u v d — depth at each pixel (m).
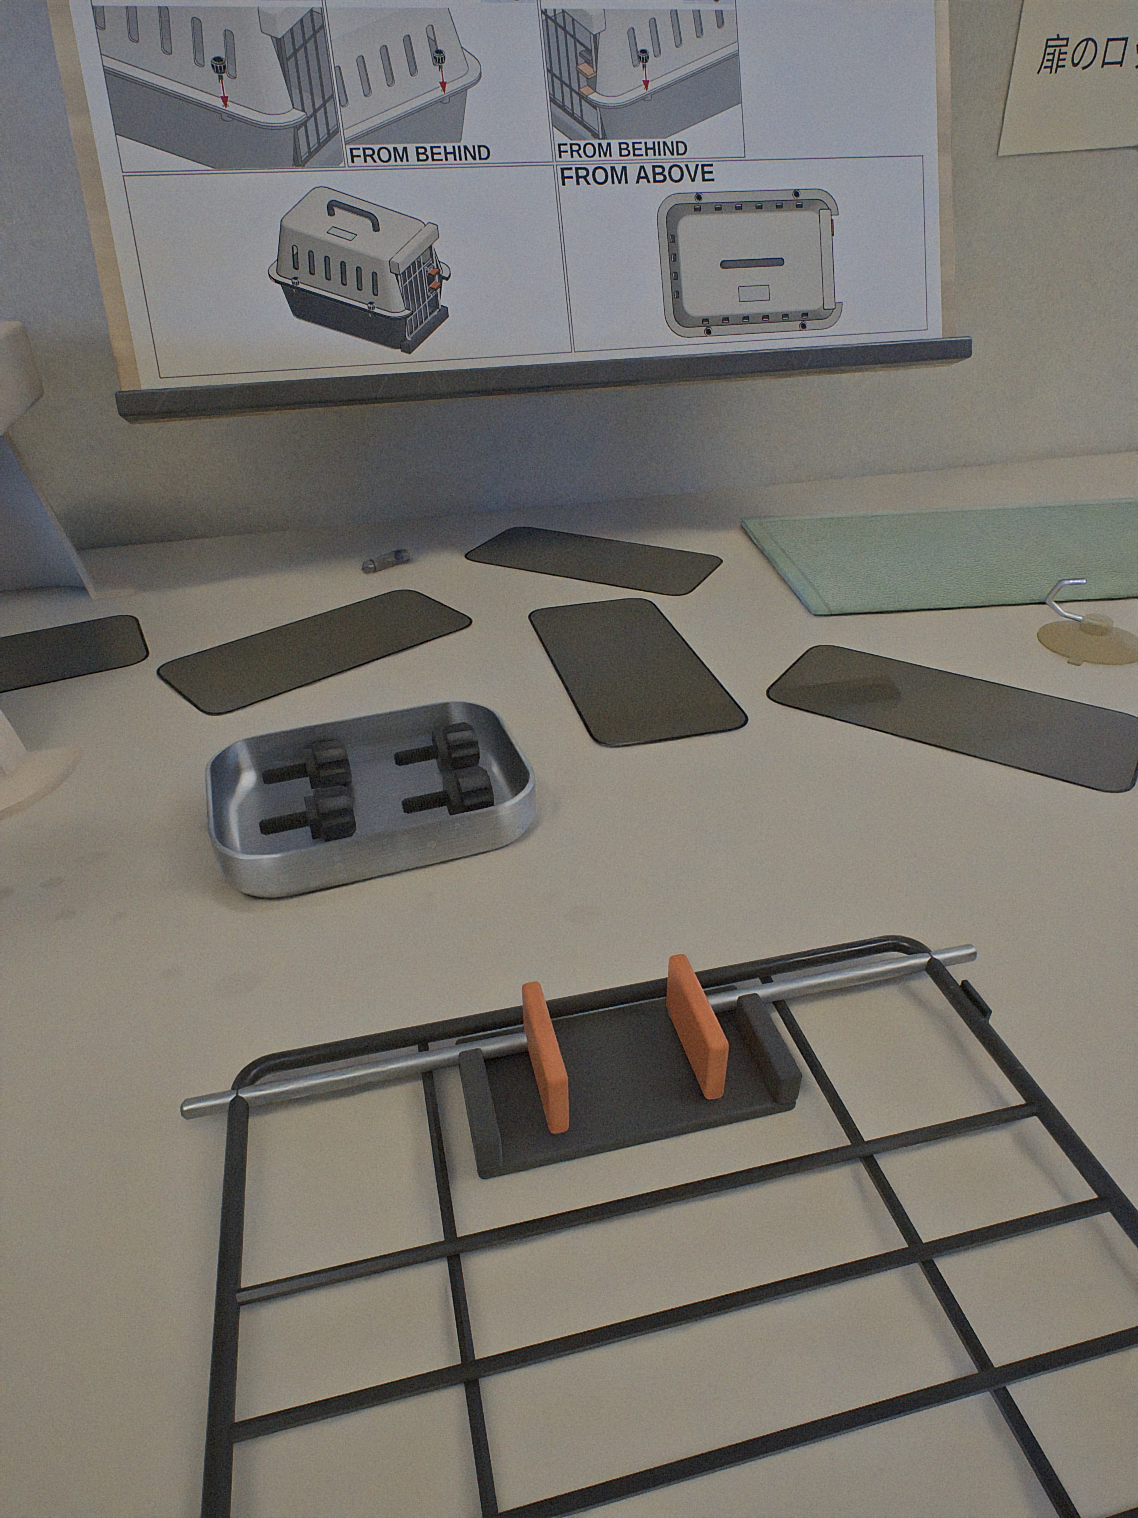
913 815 0.338
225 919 0.298
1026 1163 0.221
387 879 0.313
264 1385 0.184
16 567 0.530
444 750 0.350
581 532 0.602
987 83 0.581
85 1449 0.175
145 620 0.498
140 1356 0.189
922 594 0.496
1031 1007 0.261
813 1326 0.191
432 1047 0.253
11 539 0.520
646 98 0.466
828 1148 0.225
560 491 0.654
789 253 0.494
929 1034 0.254
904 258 0.508
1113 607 0.487
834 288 0.503
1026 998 0.264
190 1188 0.220
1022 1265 0.200
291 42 0.430
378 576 0.545
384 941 0.288
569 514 0.634
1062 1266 0.200
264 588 0.533
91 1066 0.250
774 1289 0.189
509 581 0.534
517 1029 0.252
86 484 0.582
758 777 0.360
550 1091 0.214
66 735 0.398
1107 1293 0.195
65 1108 0.239
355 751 0.371
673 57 0.466
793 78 0.479
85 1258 0.206
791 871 0.312
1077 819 0.333
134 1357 0.189
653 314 0.486
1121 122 0.610
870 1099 0.236
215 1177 0.222
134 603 0.518
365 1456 0.173
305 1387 0.183
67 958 0.285
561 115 0.460
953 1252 0.197
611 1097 0.234
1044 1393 0.180
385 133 0.445
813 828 0.332
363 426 0.602
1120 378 0.709
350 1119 0.235
